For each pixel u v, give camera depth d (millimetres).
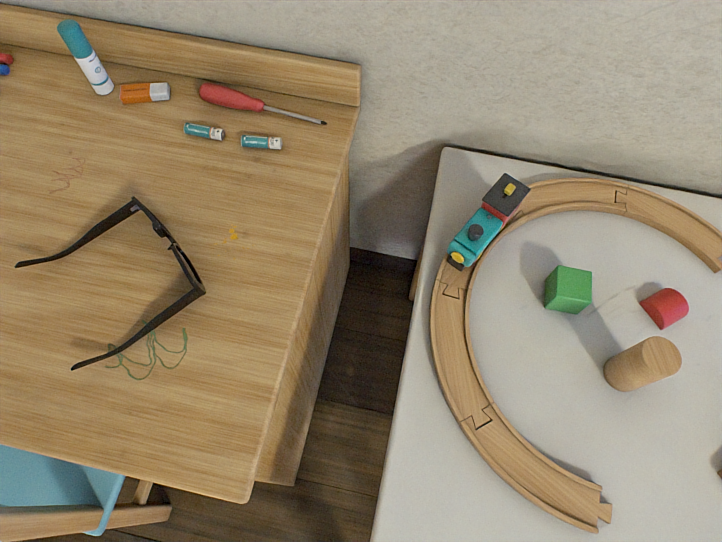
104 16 617
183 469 447
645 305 565
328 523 872
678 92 540
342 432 940
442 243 602
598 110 586
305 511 880
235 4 561
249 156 602
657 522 474
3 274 525
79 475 647
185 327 505
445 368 526
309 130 622
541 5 485
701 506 481
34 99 633
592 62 530
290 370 615
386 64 592
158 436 458
